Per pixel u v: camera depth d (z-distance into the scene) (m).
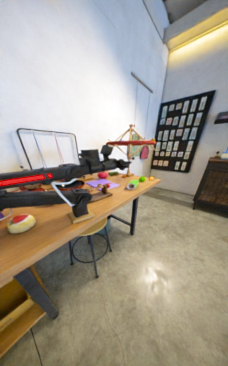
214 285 0.776
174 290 0.750
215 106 1.623
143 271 0.867
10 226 0.360
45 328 0.595
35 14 0.620
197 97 1.686
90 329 0.590
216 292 0.738
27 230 0.383
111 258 0.972
